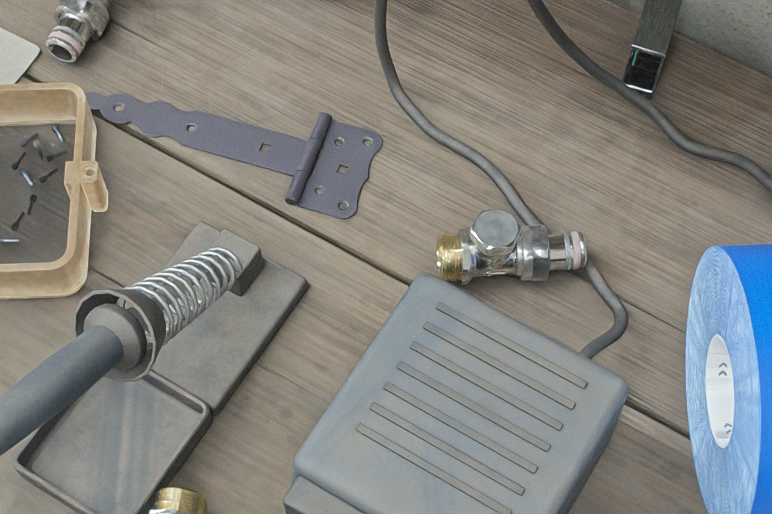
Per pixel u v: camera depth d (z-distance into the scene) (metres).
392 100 0.831
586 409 0.647
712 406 0.694
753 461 0.615
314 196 0.799
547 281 0.776
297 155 0.811
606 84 0.807
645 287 0.774
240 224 0.792
